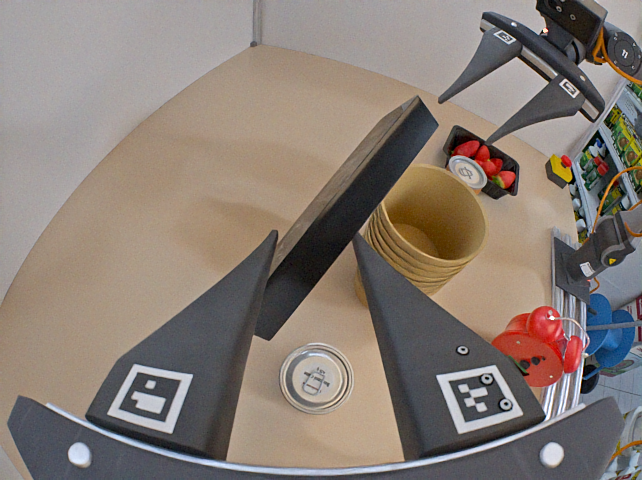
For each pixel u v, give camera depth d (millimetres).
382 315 94
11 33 145
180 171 522
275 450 310
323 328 404
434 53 669
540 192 621
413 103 150
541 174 664
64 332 333
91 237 428
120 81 465
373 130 195
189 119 607
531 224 556
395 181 155
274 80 717
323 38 767
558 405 335
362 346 396
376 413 348
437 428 50
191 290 409
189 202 488
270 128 606
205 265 432
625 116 980
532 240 532
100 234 433
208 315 88
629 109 1111
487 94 688
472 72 188
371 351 393
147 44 473
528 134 709
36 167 348
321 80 737
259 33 812
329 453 314
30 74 239
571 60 174
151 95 579
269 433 321
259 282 114
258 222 481
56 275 378
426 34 632
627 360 930
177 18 501
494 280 472
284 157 563
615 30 123
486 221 278
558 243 505
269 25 782
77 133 421
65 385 289
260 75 729
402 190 333
